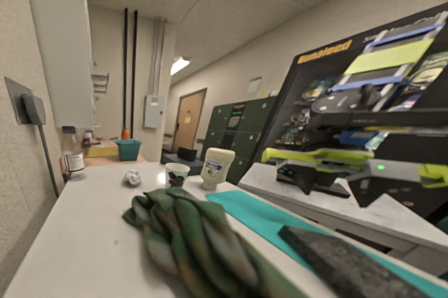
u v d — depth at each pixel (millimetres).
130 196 340
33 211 348
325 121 200
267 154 274
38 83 425
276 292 95
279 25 1585
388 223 257
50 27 433
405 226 250
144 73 1721
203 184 394
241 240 151
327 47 909
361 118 181
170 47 1678
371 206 312
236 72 2108
